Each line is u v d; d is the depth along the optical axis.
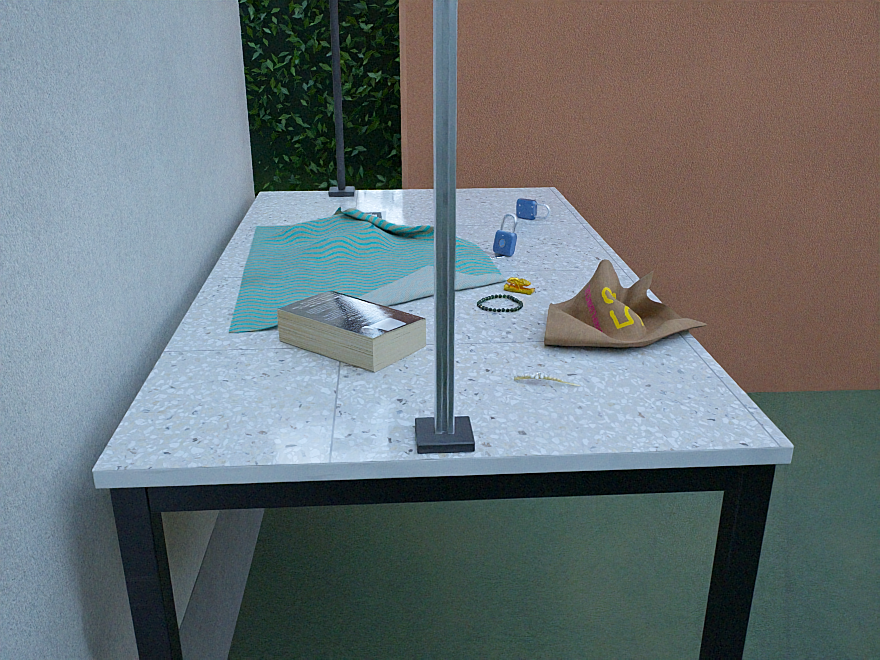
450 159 0.767
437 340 0.834
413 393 0.991
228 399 0.976
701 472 0.890
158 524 0.894
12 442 0.778
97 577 0.987
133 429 0.909
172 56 1.368
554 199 1.933
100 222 1.020
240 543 1.847
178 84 1.402
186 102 1.454
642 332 1.131
